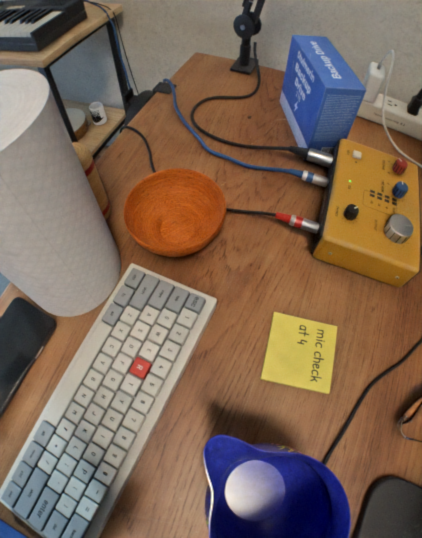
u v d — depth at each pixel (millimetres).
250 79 575
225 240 404
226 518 255
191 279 380
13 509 248
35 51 708
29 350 329
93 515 241
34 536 250
